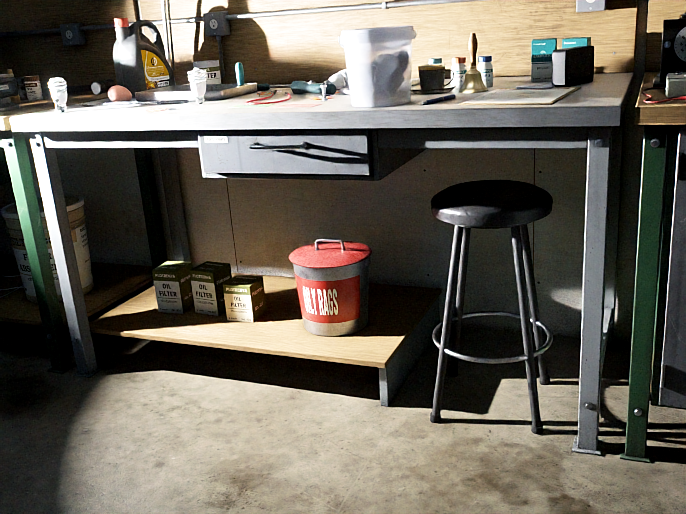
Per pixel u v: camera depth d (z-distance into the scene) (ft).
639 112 5.348
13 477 6.757
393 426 7.126
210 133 6.868
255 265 10.103
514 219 6.294
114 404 7.936
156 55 8.659
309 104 6.793
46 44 10.169
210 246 10.288
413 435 6.952
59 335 8.693
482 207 6.339
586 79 6.875
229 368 8.562
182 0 9.163
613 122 5.425
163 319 8.733
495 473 6.303
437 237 8.952
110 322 8.760
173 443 7.114
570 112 5.517
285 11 8.591
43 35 10.140
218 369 8.558
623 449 6.469
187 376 8.444
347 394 7.785
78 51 10.003
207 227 10.204
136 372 8.634
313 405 7.616
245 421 7.409
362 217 9.250
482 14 7.865
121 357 9.057
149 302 9.303
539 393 7.525
